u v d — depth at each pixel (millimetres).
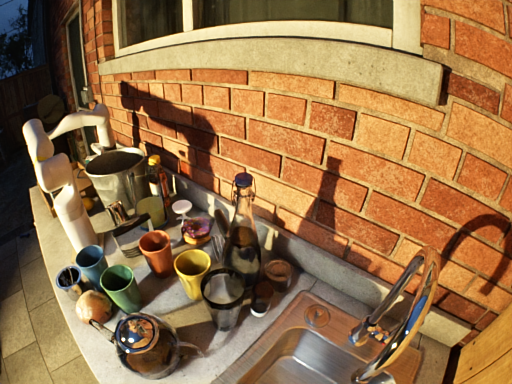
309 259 611
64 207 572
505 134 188
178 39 737
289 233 649
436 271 186
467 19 160
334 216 534
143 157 945
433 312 371
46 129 2158
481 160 243
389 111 352
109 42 1055
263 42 438
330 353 459
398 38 315
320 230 581
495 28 120
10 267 1610
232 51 501
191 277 498
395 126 355
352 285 534
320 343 473
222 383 385
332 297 557
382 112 368
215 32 620
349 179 477
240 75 556
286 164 577
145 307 546
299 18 1353
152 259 571
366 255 504
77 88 2018
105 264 550
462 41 189
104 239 756
